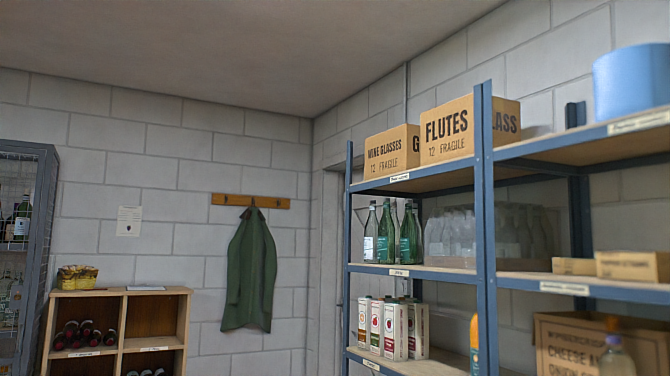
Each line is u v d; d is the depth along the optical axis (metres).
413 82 2.563
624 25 1.533
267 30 2.301
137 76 2.971
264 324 3.395
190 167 3.317
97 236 3.015
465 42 2.212
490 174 1.409
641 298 1.002
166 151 3.257
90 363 2.914
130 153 3.157
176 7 2.114
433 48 2.429
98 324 2.955
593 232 1.563
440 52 2.374
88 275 2.843
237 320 3.317
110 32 2.381
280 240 3.553
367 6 2.056
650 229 1.408
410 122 2.556
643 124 1.027
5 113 2.874
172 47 2.529
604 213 1.535
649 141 1.256
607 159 1.489
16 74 2.923
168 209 3.220
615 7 1.567
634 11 1.509
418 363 1.861
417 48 2.459
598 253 1.141
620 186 1.500
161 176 3.224
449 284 2.166
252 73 2.861
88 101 3.079
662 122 0.994
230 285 3.256
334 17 2.158
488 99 1.443
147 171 3.188
